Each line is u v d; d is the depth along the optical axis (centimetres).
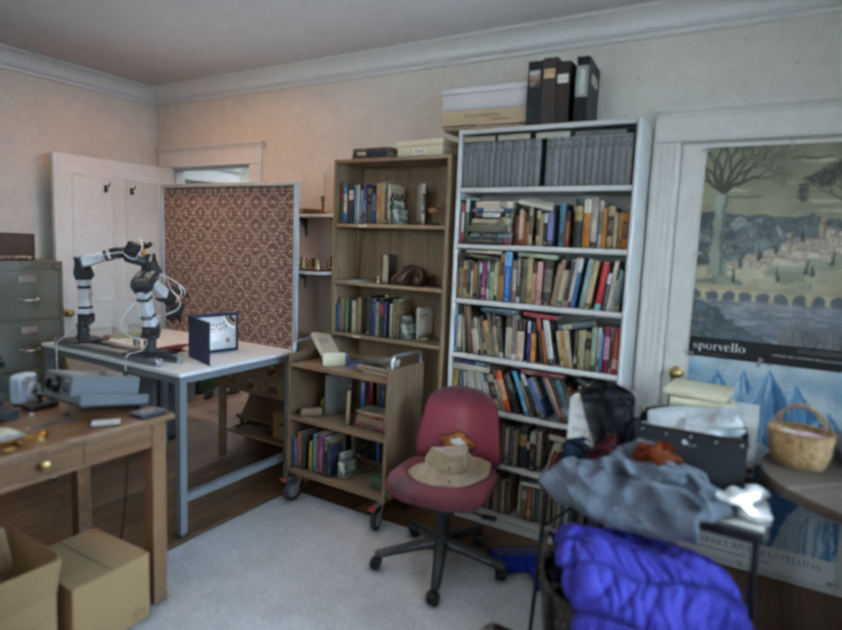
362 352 384.0
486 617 236.9
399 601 245.2
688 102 276.1
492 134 302.5
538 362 299.1
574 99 273.8
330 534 298.7
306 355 340.1
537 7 280.9
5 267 334.8
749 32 261.2
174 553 275.2
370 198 342.5
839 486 197.3
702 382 258.3
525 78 316.0
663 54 280.0
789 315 261.4
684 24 271.7
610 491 200.3
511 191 293.2
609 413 230.0
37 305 351.5
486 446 280.4
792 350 262.0
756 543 179.0
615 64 291.6
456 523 317.1
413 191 354.2
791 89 254.8
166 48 365.4
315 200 398.8
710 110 268.8
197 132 455.0
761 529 181.3
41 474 193.5
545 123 282.0
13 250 362.3
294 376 333.1
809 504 184.6
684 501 188.6
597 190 271.4
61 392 221.7
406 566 272.0
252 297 363.7
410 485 257.7
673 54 277.8
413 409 317.5
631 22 282.5
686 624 167.9
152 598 236.5
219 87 433.6
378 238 370.3
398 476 264.4
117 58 390.6
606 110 295.6
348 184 355.0
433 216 332.5
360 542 292.0
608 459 210.2
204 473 370.3
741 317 271.3
